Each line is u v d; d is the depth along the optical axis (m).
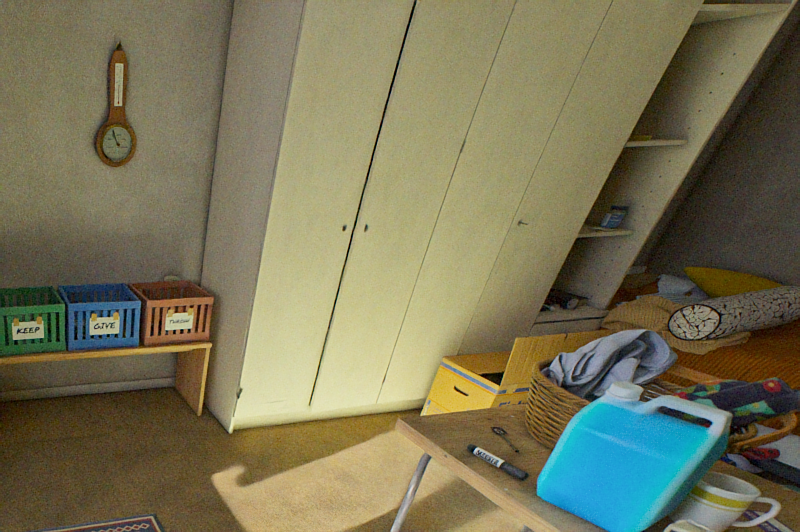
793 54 3.032
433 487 2.408
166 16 2.245
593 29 2.131
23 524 2.113
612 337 1.321
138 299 2.498
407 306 2.598
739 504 1.030
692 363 2.668
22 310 2.367
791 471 2.522
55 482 2.353
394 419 2.936
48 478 2.376
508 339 2.870
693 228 3.408
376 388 2.814
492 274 2.618
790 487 2.453
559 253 2.654
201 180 2.624
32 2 2.113
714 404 1.159
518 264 2.626
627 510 1.028
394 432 2.815
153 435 2.714
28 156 2.383
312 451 2.632
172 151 2.522
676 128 2.634
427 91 2.068
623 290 3.258
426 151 2.196
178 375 3.109
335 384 2.708
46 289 2.639
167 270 2.821
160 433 2.732
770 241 3.132
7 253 2.575
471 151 2.258
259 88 2.145
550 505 1.135
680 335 2.618
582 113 2.299
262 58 2.104
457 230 2.439
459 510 2.272
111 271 2.749
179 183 2.606
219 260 2.644
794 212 3.051
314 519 2.193
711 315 2.516
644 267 3.583
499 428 1.397
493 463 1.252
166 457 2.548
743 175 3.208
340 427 2.842
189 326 2.616
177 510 2.216
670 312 2.780
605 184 2.902
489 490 1.202
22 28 2.146
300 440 2.717
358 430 2.821
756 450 2.478
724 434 0.955
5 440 2.631
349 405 2.816
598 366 1.307
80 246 2.644
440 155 2.226
